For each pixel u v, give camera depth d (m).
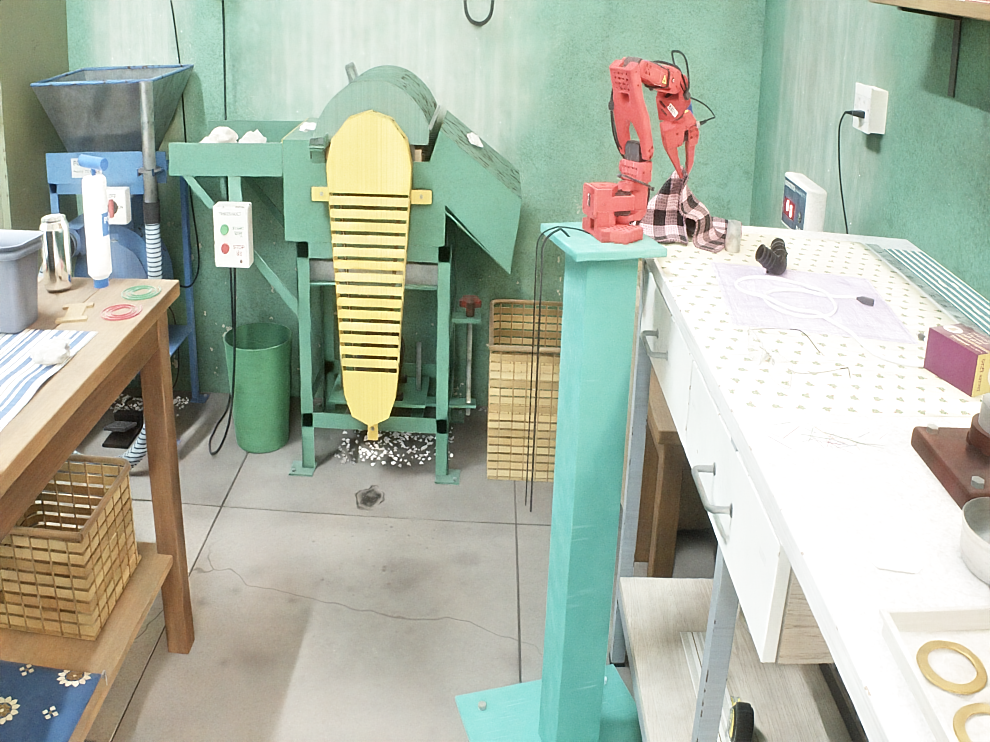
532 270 3.183
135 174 2.722
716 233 1.743
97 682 1.604
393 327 2.640
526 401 2.781
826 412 1.056
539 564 2.459
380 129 2.483
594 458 1.609
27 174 2.774
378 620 2.226
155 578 1.913
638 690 1.721
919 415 1.054
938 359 1.160
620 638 2.072
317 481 2.812
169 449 1.927
